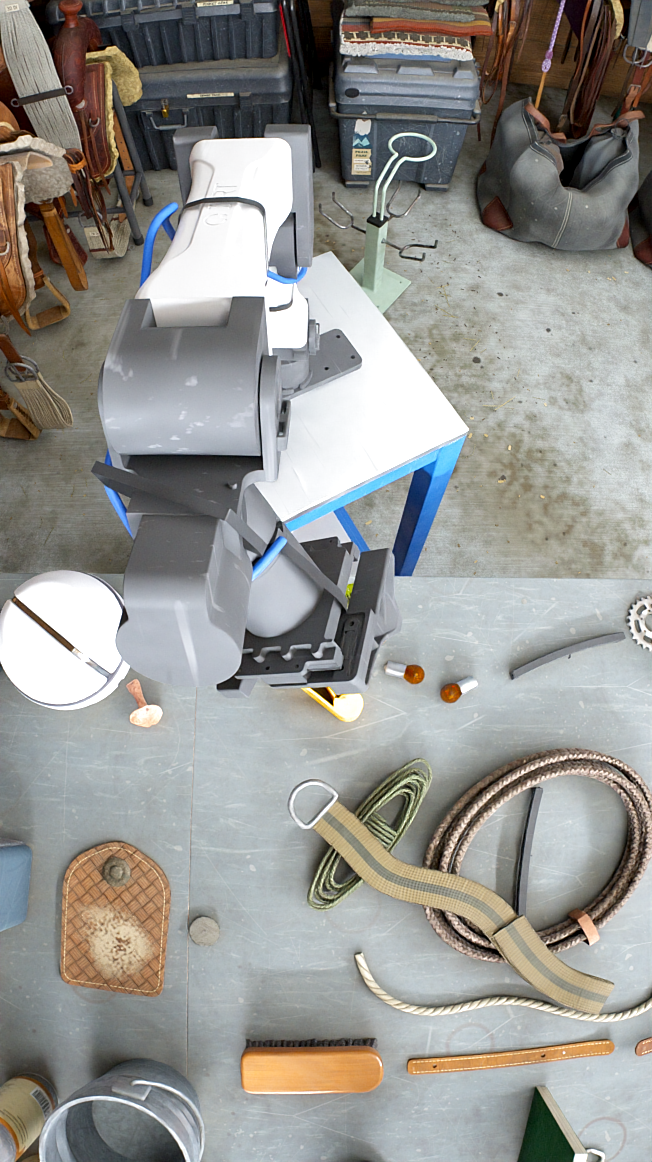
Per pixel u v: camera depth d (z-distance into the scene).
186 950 0.651
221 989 0.638
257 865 0.682
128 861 0.678
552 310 2.082
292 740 0.725
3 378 2.021
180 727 0.730
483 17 1.635
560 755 0.681
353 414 0.818
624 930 0.648
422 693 0.740
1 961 0.642
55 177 1.470
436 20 1.619
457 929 0.630
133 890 0.668
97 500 1.869
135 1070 0.567
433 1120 0.585
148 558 0.265
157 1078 0.559
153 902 0.664
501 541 1.814
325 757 0.719
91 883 0.670
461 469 1.886
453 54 1.667
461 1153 0.570
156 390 0.263
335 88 1.839
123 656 0.289
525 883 0.657
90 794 0.706
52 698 0.645
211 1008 0.631
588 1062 0.599
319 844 0.688
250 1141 0.579
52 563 1.809
